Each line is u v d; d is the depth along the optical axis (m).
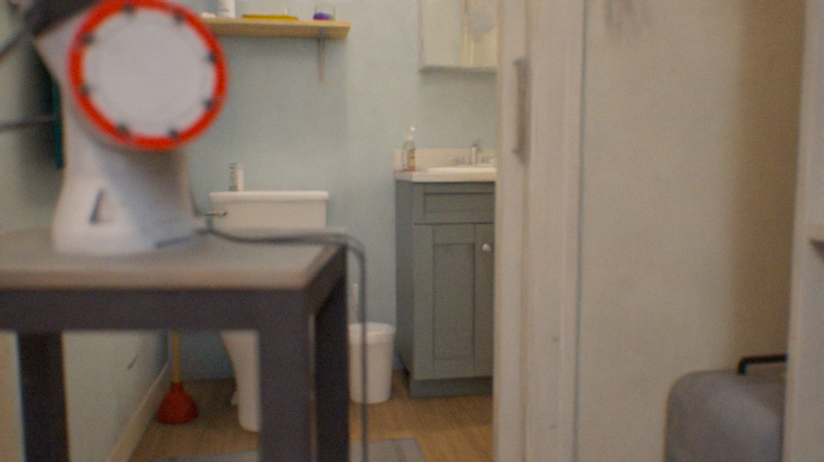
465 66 2.739
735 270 1.169
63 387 0.907
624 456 1.169
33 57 1.394
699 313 1.166
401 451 2.090
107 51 0.516
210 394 2.635
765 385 1.046
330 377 0.869
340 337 0.864
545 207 1.085
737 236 1.163
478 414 2.420
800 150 0.884
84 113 0.512
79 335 1.653
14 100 1.294
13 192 1.281
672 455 1.138
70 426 1.574
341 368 0.868
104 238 0.648
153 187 0.672
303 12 2.740
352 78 2.798
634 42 1.098
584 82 1.091
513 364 1.161
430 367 2.515
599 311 1.134
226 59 2.709
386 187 2.866
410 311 2.549
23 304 0.559
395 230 2.887
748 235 1.166
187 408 2.359
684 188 1.138
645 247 1.137
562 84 1.070
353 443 2.149
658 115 1.117
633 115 1.110
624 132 1.110
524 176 1.121
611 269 1.130
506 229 1.135
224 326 0.560
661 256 1.143
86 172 0.661
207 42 0.548
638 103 1.109
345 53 2.784
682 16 1.107
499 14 1.123
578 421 1.148
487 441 2.187
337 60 2.781
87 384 1.708
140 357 2.292
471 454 2.091
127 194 0.659
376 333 2.486
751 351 1.190
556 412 1.124
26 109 1.352
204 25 0.546
